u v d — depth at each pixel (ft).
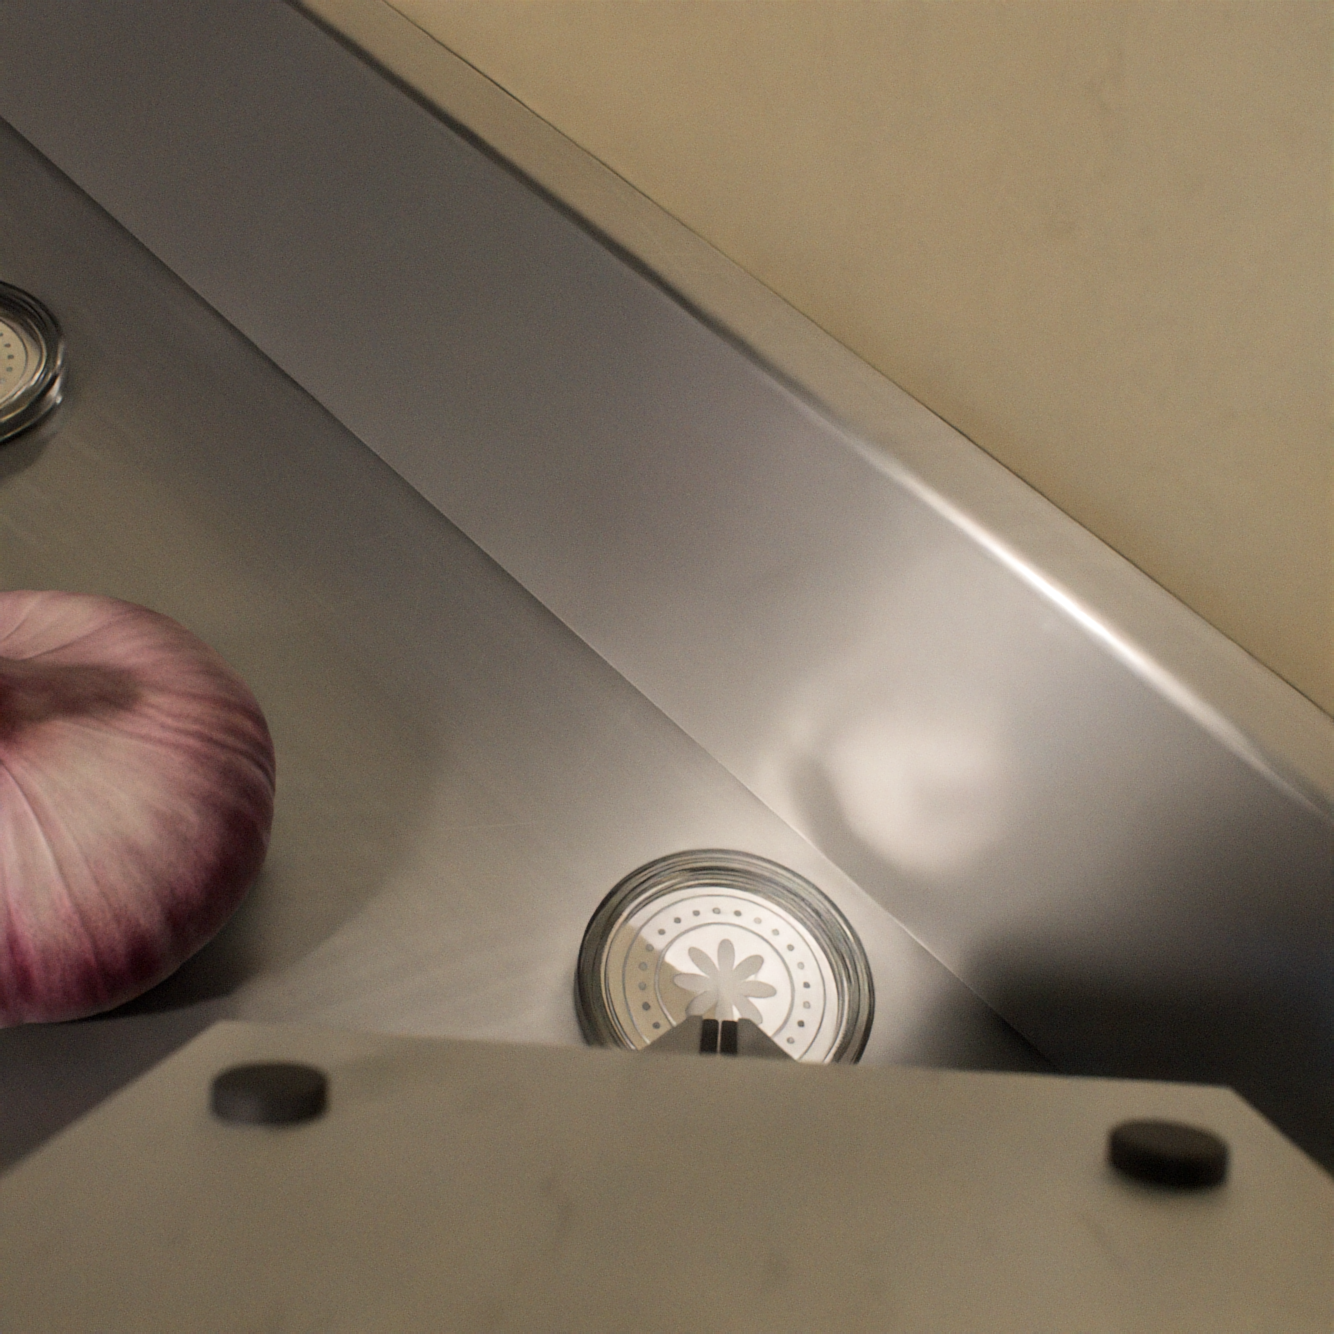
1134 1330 0.183
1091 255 0.543
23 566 0.800
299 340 0.879
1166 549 0.592
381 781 0.764
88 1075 0.649
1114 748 0.588
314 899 0.719
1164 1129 0.247
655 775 0.798
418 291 0.761
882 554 0.623
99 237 0.963
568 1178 0.225
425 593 0.841
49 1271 0.182
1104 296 0.549
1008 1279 0.197
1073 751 0.606
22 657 0.588
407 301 0.774
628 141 0.680
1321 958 0.570
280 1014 0.682
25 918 0.575
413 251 0.745
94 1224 0.197
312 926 0.710
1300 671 0.578
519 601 0.850
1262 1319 0.188
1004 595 0.586
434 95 0.680
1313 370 0.506
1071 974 0.686
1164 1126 0.248
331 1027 0.683
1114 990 0.670
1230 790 0.557
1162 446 0.567
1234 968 0.607
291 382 0.918
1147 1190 0.234
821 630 0.679
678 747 0.812
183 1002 0.676
